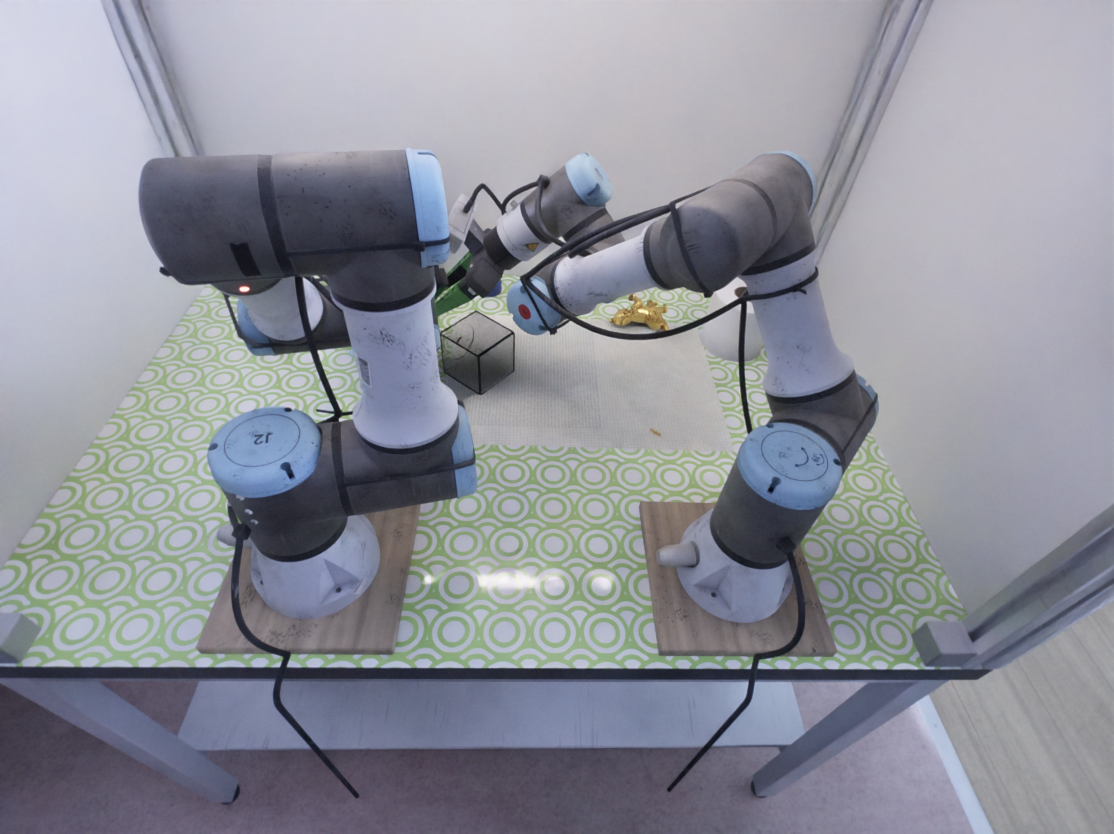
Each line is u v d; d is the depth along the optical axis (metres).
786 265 0.525
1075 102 0.552
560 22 0.797
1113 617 1.466
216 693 0.984
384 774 1.118
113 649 0.573
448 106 0.871
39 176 0.654
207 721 0.954
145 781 1.083
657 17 0.795
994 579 0.629
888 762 1.196
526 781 1.127
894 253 0.820
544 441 0.803
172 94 0.825
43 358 0.667
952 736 1.240
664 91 0.863
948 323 0.710
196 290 0.969
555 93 0.861
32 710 1.150
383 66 0.830
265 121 0.880
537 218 0.631
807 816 1.120
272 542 0.523
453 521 0.704
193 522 0.677
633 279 0.532
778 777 1.028
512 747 0.964
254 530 0.513
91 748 1.113
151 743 0.815
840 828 1.110
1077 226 0.546
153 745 0.819
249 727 0.952
